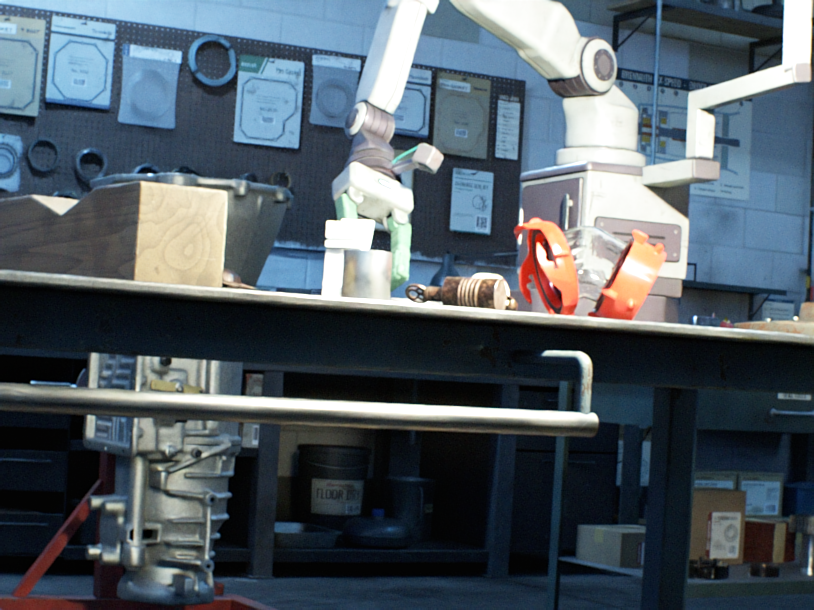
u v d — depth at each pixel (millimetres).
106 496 3994
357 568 6925
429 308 1558
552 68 2288
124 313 1489
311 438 7679
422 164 1968
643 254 1918
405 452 7903
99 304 1478
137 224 1492
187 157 7381
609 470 7164
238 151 7494
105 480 4325
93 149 7137
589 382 1571
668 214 2303
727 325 5395
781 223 8982
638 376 1747
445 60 8028
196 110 7403
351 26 7798
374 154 2004
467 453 7245
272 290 7602
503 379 6880
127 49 7218
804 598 6651
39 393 1323
